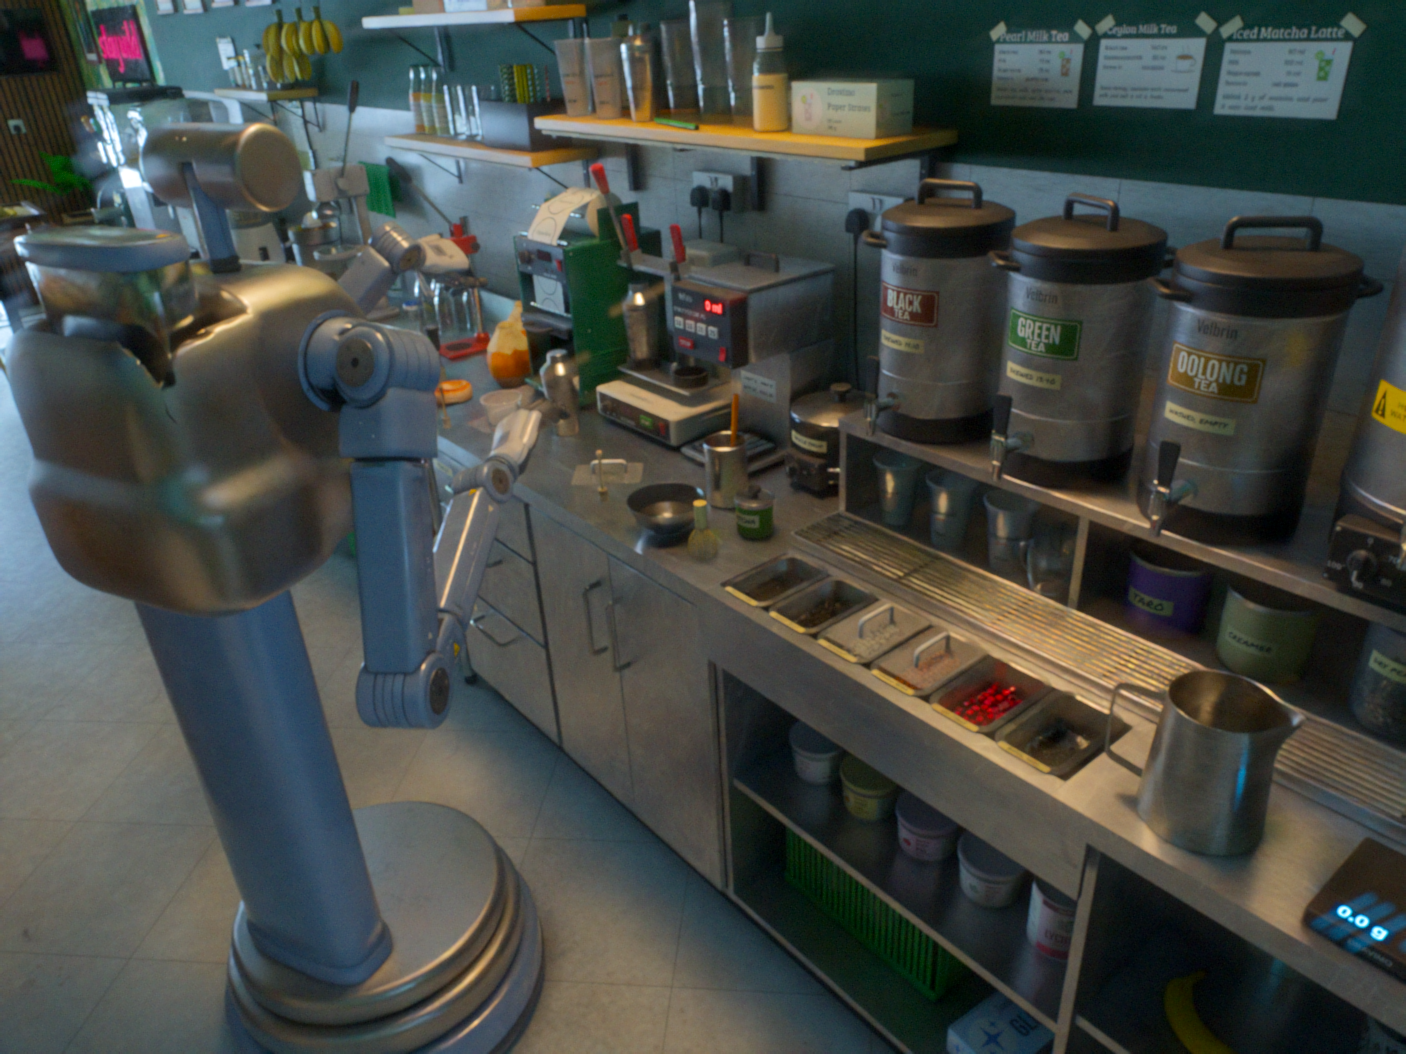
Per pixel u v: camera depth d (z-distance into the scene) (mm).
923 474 2067
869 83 1777
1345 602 1260
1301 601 1390
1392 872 1091
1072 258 1402
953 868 1756
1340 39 1359
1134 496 1525
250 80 4268
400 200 3768
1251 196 1512
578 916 2260
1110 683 1413
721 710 1911
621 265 2335
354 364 1388
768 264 2111
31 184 7212
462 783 2670
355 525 1422
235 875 1801
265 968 1837
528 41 2844
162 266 1249
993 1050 1721
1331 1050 1374
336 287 1475
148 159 1418
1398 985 998
